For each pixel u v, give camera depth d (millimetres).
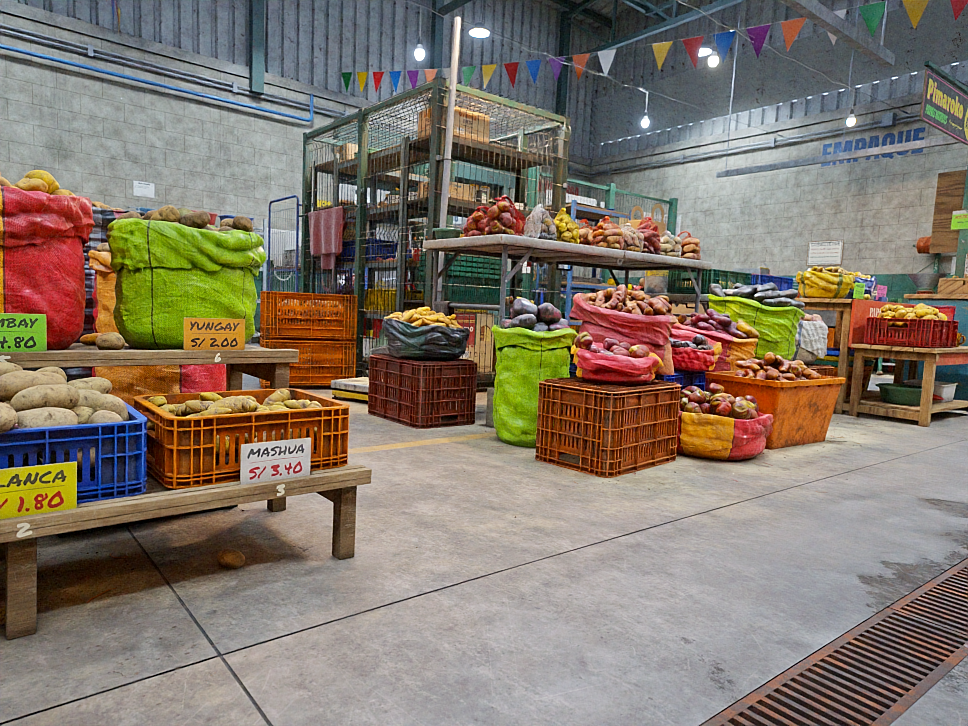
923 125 7817
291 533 1653
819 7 4165
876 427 3770
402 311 4557
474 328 4502
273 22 8137
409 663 1084
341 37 8723
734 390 3087
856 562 1641
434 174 4106
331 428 1486
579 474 2370
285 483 1364
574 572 1485
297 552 1532
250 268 1811
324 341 4260
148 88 7260
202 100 7611
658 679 1073
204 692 988
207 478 1320
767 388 2950
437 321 3213
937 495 2330
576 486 2207
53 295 1542
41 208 1476
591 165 11738
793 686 1078
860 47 4619
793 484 2377
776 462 2726
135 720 921
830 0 8701
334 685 1016
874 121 8175
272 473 1369
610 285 6834
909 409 3976
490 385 4527
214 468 1327
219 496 1281
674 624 1263
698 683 1068
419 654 1113
